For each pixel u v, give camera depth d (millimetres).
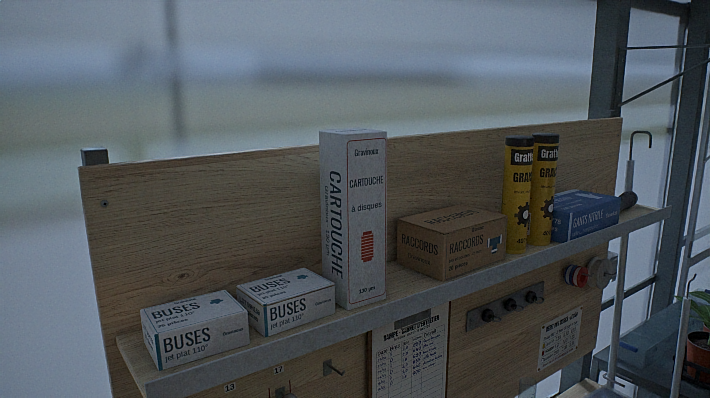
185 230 729
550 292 1366
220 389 812
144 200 686
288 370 887
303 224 849
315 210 858
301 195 835
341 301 784
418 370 1073
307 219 851
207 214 744
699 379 1539
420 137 970
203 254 752
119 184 663
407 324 1022
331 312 759
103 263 669
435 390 1121
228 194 758
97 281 669
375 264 787
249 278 807
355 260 763
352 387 988
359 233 757
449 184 1043
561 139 1259
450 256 880
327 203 777
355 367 983
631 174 1473
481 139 1077
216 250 764
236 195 766
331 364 942
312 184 844
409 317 1021
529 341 1350
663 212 1315
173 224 717
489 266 952
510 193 993
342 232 752
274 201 807
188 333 622
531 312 1328
